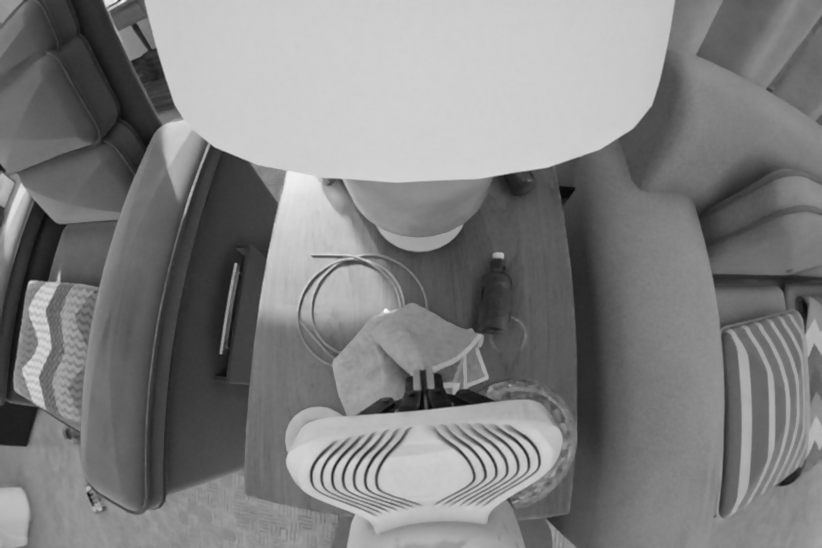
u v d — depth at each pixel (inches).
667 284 16.02
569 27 3.05
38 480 31.98
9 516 22.17
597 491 16.15
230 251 27.84
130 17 34.06
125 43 61.01
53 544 26.84
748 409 14.54
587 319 24.50
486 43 3.19
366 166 4.77
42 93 12.39
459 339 15.67
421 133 4.24
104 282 17.83
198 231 21.43
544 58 3.39
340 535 22.53
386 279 18.34
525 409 4.01
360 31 3.13
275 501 14.54
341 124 4.22
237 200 28.53
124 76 17.88
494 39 3.16
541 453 3.55
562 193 43.64
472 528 3.70
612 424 16.71
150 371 16.42
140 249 18.11
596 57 3.47
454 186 11.29
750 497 12.10
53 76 12.00
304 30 3.16
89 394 14.95
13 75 10.85
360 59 3.42
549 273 17.84
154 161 20.70
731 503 12.51
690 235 16.36
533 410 3.99
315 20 3.05
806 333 17.68
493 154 4.54
